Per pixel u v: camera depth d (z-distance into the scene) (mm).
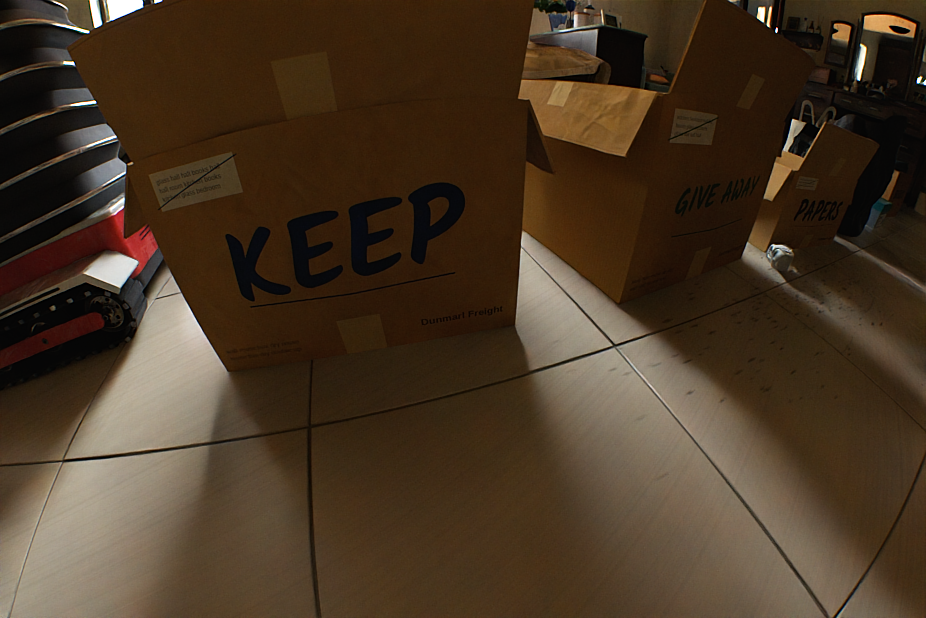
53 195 327
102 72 156
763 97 378
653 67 3852
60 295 361
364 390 389
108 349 433
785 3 1995
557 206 593
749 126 406
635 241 444
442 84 274
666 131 356
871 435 262
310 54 220
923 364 328
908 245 793
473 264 402
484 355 435
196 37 173
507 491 289
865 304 486
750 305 502
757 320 468
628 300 517
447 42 241
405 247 364
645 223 431
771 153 478
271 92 235
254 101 236
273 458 309
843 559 168
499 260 409
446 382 399
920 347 361
